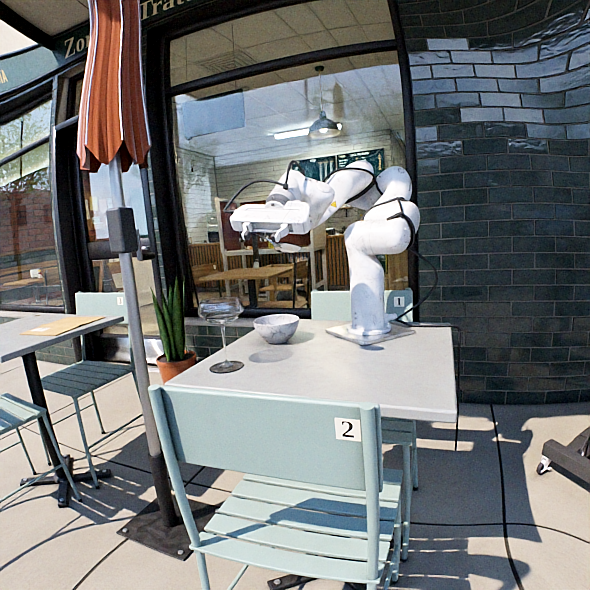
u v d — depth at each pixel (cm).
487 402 213.9
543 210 185.6
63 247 315.3
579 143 169.8
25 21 264.7
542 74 169.8
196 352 282.6
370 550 56.9
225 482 164.5
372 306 106.4
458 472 156.8
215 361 96.8
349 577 61.1
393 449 180.2
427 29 186.8
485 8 173.2
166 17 240.5
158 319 253.0
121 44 102.2
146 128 115.2
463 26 178.8
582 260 181.2
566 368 193.6
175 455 65.7
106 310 187.8
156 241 276.9
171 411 63.5
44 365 341.5
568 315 189.3
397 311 136.5
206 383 82.9
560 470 138.8
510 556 103.6
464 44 181.4
